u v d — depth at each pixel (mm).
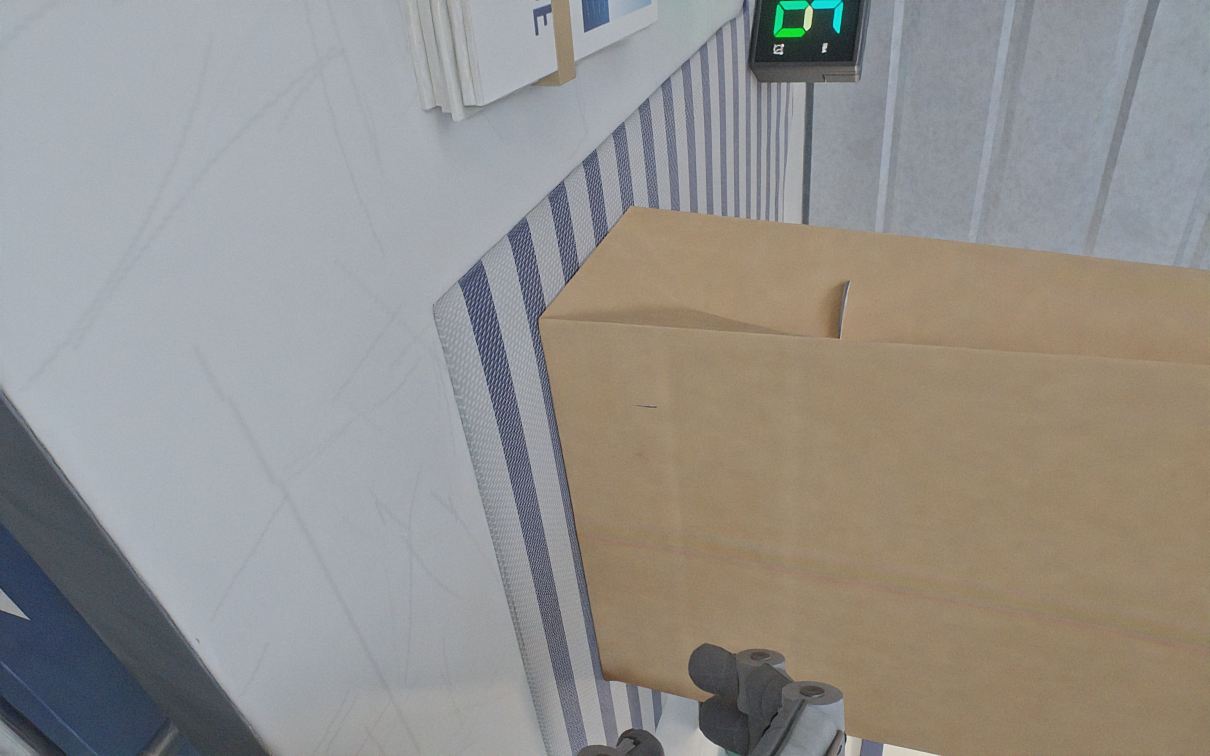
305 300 187
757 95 567
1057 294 285
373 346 211
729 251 330
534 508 309
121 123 141
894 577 309
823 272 315
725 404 287
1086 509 266
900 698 349
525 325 283
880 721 362
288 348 184
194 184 156
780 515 309
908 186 776
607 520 341
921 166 760
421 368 233
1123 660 295
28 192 128
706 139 465
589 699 397
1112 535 268
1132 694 305
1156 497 256
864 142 767
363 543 219
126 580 158
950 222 782
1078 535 272
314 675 207
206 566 170
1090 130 689
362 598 222
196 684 182
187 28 150
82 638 276
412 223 220
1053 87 680
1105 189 714
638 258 334
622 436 311
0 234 125
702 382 284
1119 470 255
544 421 307
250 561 182
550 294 299
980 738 348
